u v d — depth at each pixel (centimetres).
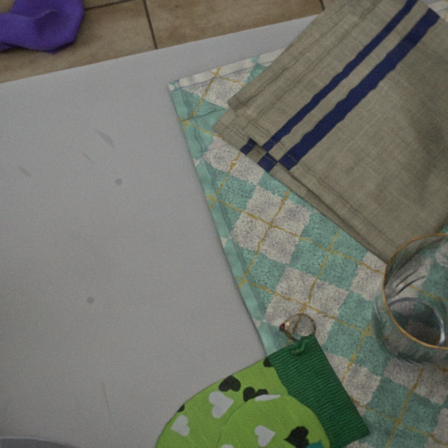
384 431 63.0
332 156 68.7
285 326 64.1
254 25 170.9
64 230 68.0
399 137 69.2
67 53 169.3
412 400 63.6
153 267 67.1
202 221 68.1
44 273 67.0
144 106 71.0
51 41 167.4
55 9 171.4
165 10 171.9
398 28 72.0
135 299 66.3
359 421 62.9
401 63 71.1
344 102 70.1
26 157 69.8
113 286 66.6
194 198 68.7
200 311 66.0
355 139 69.2
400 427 63.0
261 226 67.5
